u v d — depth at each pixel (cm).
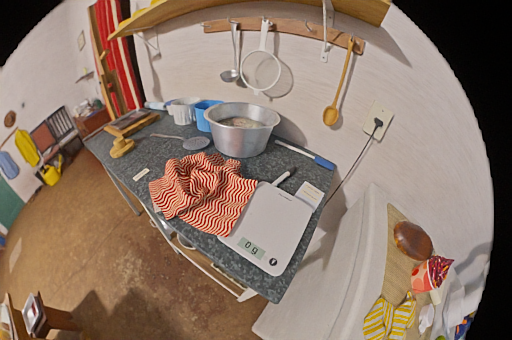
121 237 127.4
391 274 22.3
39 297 48.9
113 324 85.4
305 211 38.5
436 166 20.2
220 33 38.7
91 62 90.8
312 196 43.5
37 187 174.0
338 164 54.8
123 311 92.6
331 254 47.9
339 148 50.0
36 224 130.2
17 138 84.1
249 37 36.0
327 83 35.6
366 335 16.3
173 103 64.4
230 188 42.5
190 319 94.2
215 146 55.3
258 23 28.6
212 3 23.7
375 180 46.2
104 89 54.4
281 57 37.5
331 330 23.7
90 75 114.2
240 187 42.1
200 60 54.2
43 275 94.0
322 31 20.7
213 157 48.0
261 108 52.3
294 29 25.1
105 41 49.5
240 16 28.9
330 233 61.3
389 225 29.5
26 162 125.8
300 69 37.5
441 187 20.9
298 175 48.7
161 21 36.6
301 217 37.5
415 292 17.9
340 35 18.3
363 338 16.6
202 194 40.1
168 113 79.2
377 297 20.5
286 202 40.1
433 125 14.1
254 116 56.3
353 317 19.6
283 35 29.7
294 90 45.2
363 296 21.3
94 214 141.2
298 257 33.7
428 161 22.7
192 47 49.3
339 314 23.8
